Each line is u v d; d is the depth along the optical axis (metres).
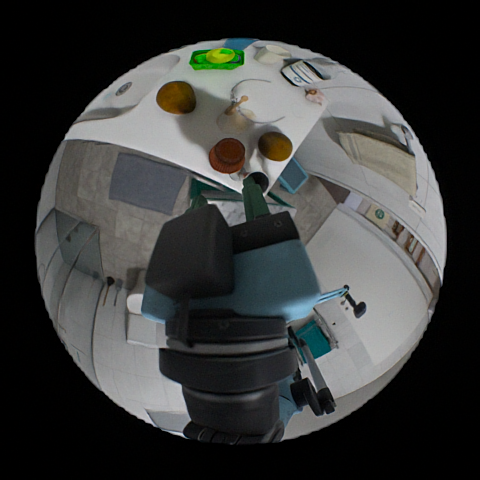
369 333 0.788
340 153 0.494
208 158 0.273
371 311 0.893
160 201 1.035
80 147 0.355
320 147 0.591
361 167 0.445
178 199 1.088
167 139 0.216
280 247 0.059
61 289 0.268
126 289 1.461
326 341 1.220
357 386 0.478
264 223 0.072
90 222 0.829
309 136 0.555
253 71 0.140
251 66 0.126
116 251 1.127
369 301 0.962
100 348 0.578
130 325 1.021
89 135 0.100
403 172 0.151
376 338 0.679
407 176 0.141
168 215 1.126
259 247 0.065
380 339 0.628
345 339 1.099
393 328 0.550
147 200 0.985
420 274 0.467
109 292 1.224
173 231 0.056
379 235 1.082
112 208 0.886
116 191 0.819
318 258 1.711
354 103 0.139
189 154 0.254
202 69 0.114
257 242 0.066
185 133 0.222
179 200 1.097
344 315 1.267
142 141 0.195
